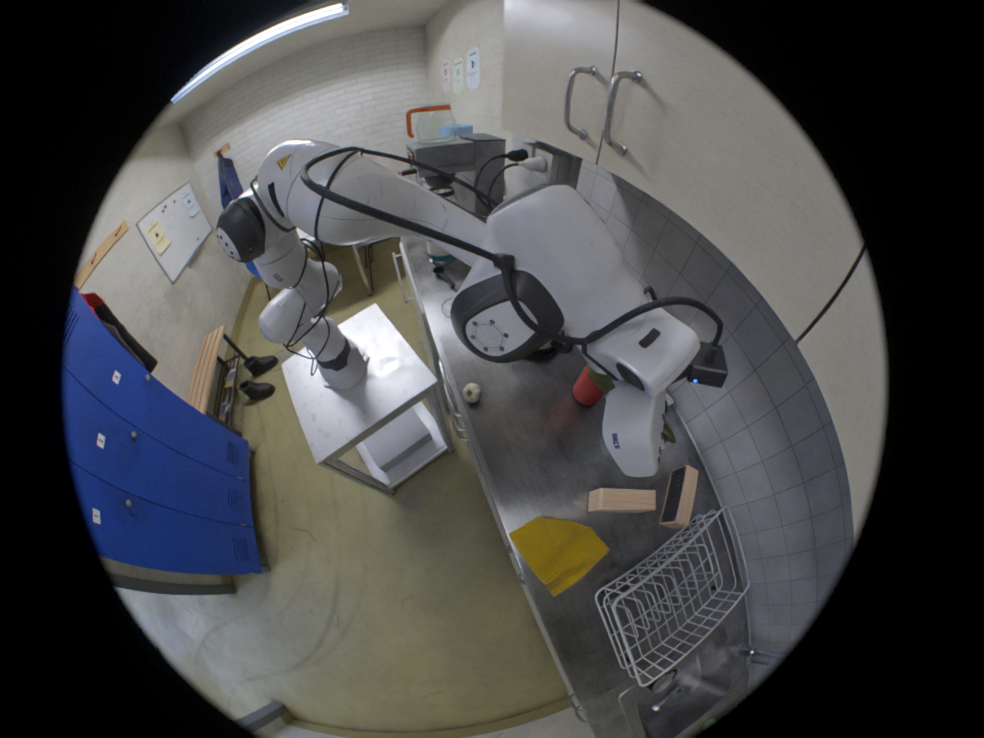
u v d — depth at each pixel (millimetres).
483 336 237
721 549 417
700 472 542
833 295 59
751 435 383
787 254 100
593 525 505
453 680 809
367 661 837
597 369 240
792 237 86
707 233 190
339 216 205
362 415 769
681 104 110
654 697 266
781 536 248
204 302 1482
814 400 199
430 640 954
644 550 461
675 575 412
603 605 392
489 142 689
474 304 218
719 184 140
